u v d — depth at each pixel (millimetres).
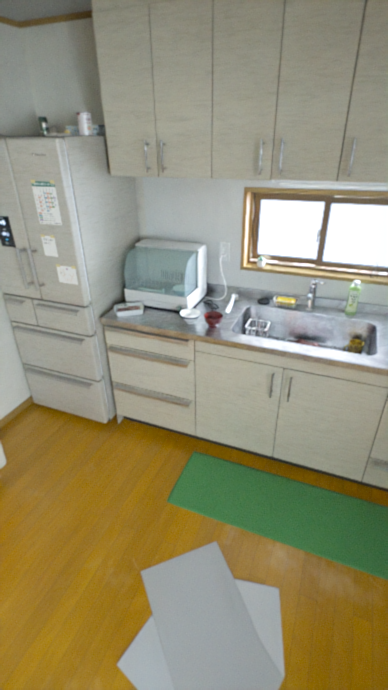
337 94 1538
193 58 1673
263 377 2017
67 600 1670
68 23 2142
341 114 1564
